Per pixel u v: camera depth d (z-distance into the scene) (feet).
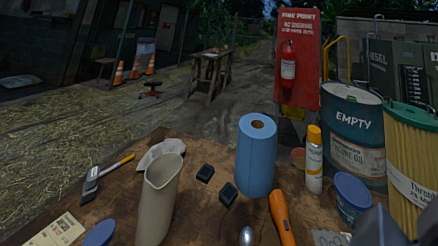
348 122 4.203
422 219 0.509
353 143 4.063
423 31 8.869
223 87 10.951
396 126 1.548
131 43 14.599
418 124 1.428
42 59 10.026
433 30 8.779
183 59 17.908
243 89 11.049
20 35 10.187
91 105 7.543
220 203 1.653
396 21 9.240
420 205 1.331
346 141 4.147
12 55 10.824
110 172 1.872
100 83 9.936
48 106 7.169
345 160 4.080
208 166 2.007
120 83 10.042
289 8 6.053
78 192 1.636
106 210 1.508
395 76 5.962
